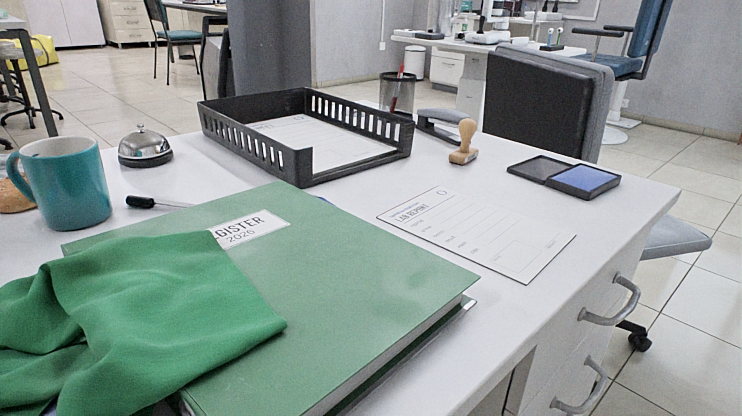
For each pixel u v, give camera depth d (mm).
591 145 943
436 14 2586
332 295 384
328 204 549
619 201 661
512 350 382
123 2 6536
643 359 1394
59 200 511
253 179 689
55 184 501
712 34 3429
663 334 1499
